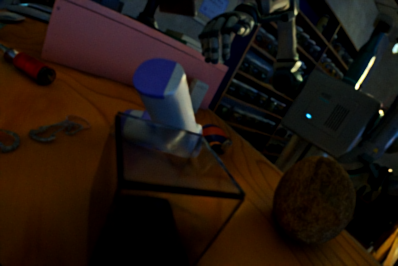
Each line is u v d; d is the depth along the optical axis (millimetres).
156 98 133
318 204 199
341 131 650
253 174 364
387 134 435
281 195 233
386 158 2960
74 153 202
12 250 98
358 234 2696
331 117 668
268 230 234
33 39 496
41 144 189
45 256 108
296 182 227
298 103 733
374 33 614
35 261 102
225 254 175
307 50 1958
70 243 123
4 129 179
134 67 489
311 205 200
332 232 198
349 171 482
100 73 461
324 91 679
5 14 609
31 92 263
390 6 2170
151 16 591
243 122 2096
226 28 331
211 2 1518
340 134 653
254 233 219
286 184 238
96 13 394
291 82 755
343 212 199
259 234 221
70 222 136
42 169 164
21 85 265
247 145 511
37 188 146
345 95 641
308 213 198
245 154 442
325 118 679
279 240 226
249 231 218
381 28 568
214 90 630
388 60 3107
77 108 286
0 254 91
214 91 632
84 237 132
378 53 3084
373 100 593
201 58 554
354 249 277
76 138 225
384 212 2399
